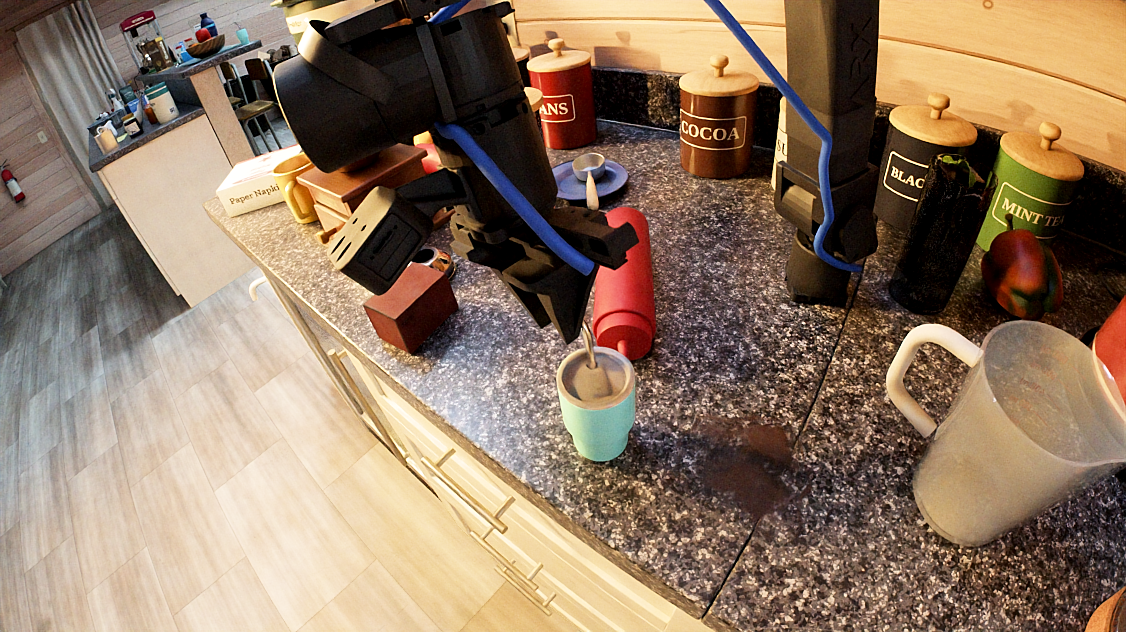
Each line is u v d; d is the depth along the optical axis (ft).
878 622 0.643
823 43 0.848
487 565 3.513
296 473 4.510
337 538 3.875
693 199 1.920
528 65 2.375
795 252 1.319
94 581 3.535
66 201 12.431
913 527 0.762
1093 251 1.137
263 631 3.195
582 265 0.671
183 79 6.724
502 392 1.313
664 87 2.365
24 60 10.263
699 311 1.415
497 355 1.431
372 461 4.512
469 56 0.676
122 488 4.537
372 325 1.651
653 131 2.537
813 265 1.261
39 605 3.212
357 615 3.284
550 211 0.803
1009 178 1.144
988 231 1.280
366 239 0.678
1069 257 1.162
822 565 0.772
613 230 0.665
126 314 7.719
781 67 1.944
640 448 1.094
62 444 5.210
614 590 1.391
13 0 8.905
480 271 1.791
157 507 4.299
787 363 1.191
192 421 5.302
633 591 1.327
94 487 4.567
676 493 0.983
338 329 1.667
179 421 5.330
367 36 0.661
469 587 3.384
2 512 4.229
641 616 1.381
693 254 1.637
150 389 5.911
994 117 1.366
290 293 2.008
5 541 3.855
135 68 12.890
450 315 1.619
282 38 16.323
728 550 0.854
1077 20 0.925
